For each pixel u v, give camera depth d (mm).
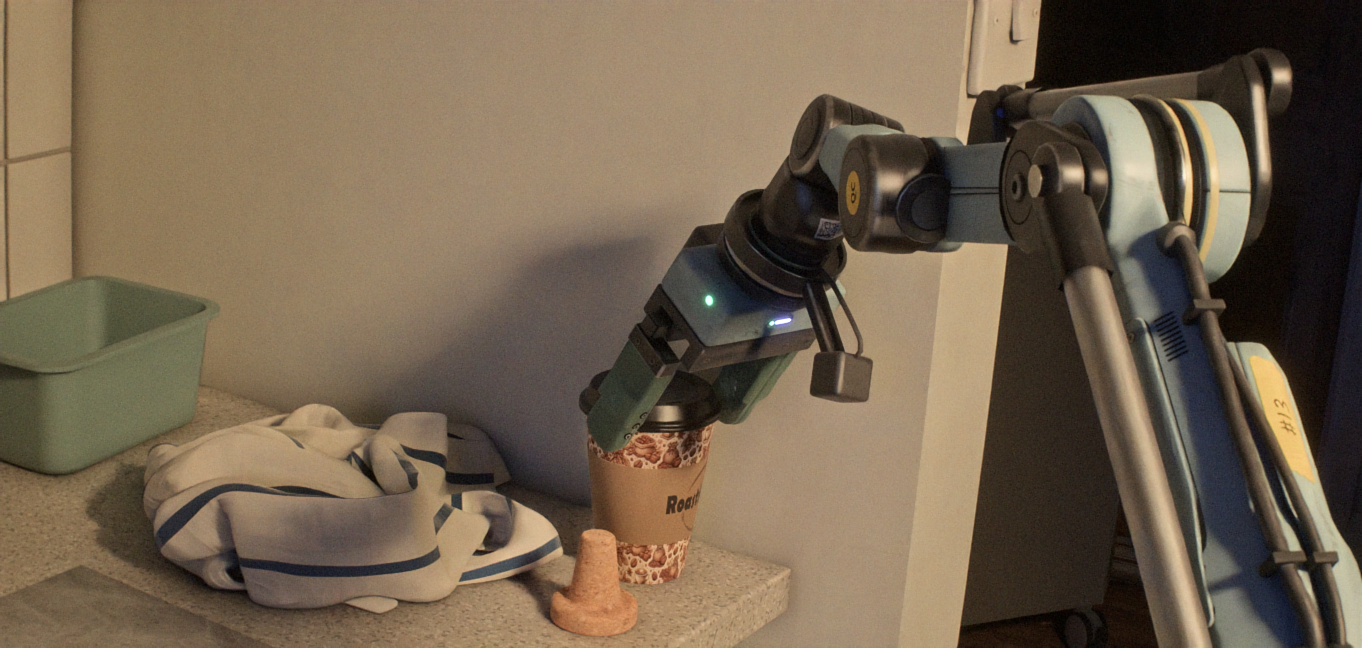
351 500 1084
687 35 1182
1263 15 3232
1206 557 595
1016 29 1116
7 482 1245
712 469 1238
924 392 1149
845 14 1124
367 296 1360
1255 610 577
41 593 1088
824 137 1008
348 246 1360
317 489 1134
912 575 1189
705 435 1159
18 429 1255
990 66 1105
